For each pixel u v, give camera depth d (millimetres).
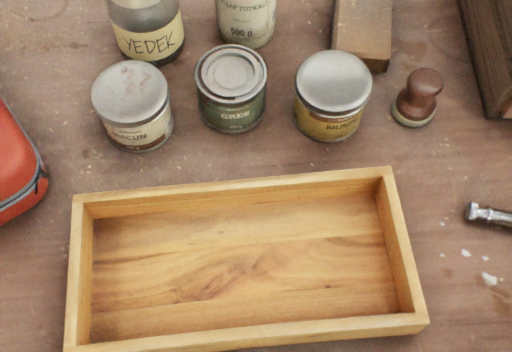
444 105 651
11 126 551
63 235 585
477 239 578
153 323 533
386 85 665
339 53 606
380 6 678
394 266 543
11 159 532
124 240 570
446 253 571
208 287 547
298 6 721
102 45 696
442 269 564
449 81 666
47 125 645
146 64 603
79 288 509
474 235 580
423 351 529
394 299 541
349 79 592
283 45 694
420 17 710
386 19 669
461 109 648
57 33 705
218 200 569
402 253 517
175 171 617
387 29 663
